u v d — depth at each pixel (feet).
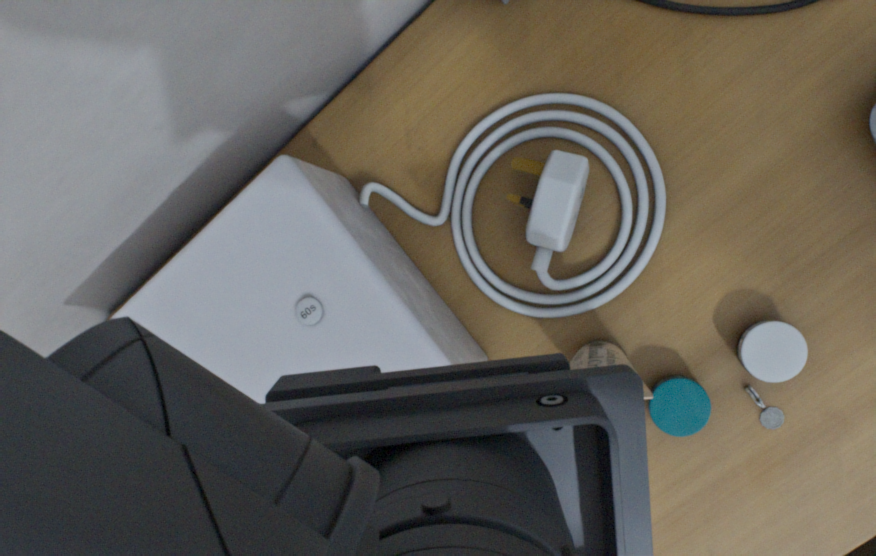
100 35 1.032
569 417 0.537
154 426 0.296
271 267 1.315
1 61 0.957
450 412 0.579
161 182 1.462
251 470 0.308
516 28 1.494
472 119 1.525
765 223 1.390
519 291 1.497
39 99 1.057
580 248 1.480
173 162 1.430
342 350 1.287
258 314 1.325
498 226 1.521
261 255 1.319
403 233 1.574
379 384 0.652
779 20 1.369
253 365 1.332
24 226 1.286
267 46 1.315
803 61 1.361
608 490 0.571
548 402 0.570
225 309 1.342
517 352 1.522
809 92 1.361
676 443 1.449
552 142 1.485
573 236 1.483
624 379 0.590
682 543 1.455
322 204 1.292
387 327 1.264
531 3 1.484
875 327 1.350
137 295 1.391
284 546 0.271
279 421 0.357
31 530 0.206
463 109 1.529
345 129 1.597
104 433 0.261
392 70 1.564
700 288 1.425
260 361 1.328
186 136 1.384
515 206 1.510
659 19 1.423
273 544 0.268
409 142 1.562
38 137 1.122
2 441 0.226
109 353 0.310
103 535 0.219
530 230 1.347
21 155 1.130
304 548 0.278
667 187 1.433
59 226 1.357
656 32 1.425
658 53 1.426
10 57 0.961
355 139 1.592
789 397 1.393
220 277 1.342
